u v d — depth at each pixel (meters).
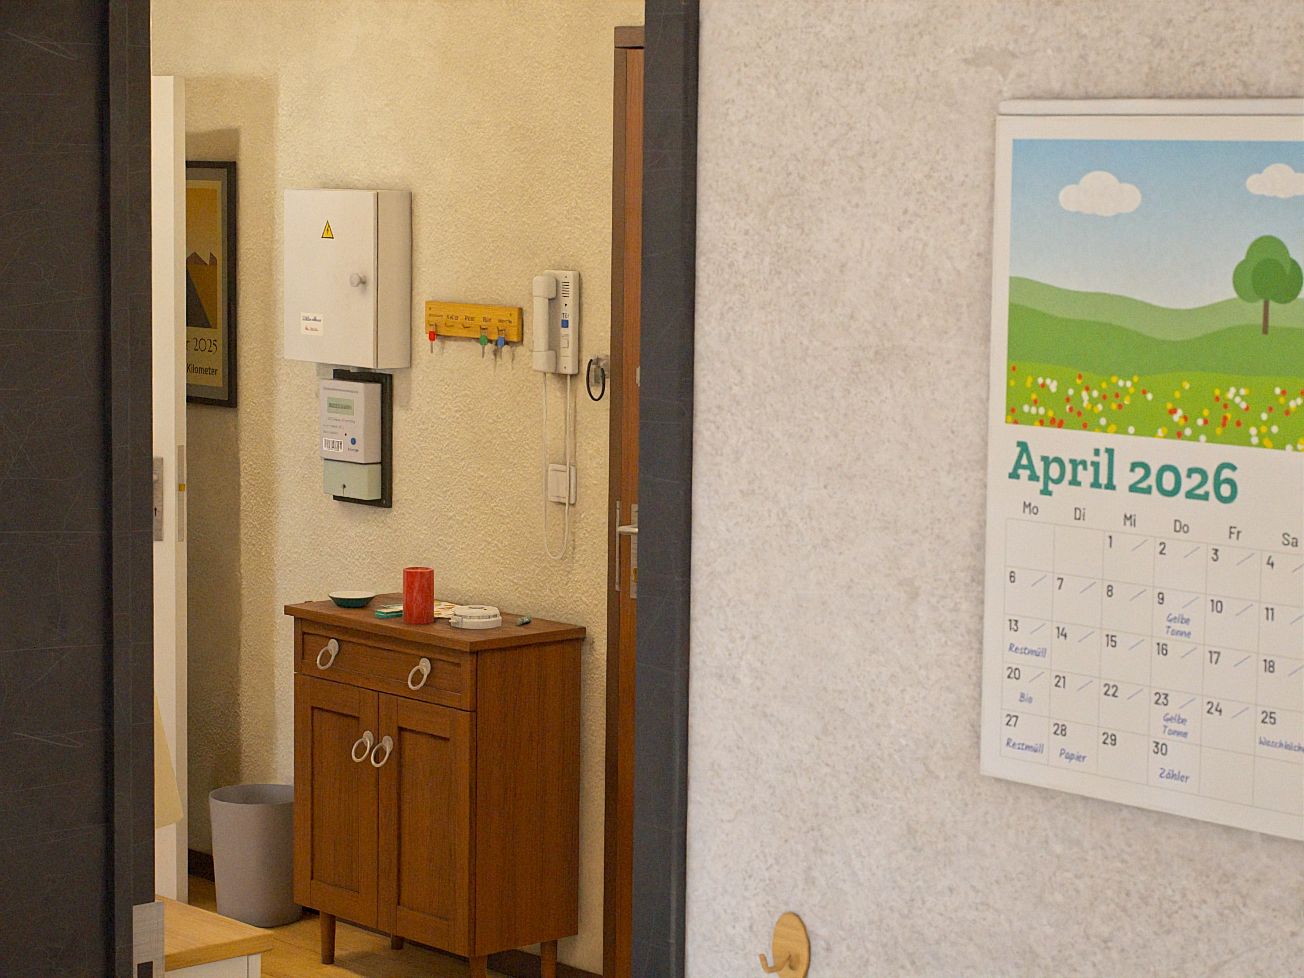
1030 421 1.856
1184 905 1.808
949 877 1.944
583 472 6.518
